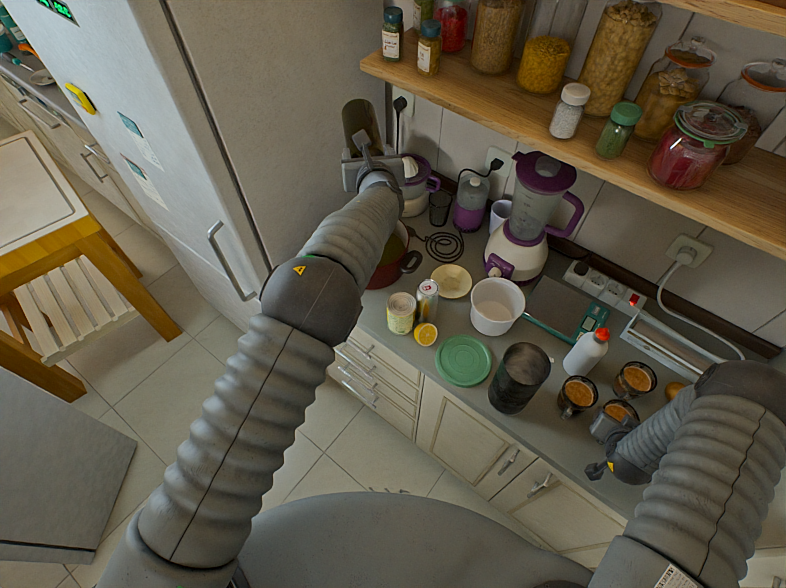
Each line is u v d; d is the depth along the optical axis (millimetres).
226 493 350
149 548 340
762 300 1085
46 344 1823
